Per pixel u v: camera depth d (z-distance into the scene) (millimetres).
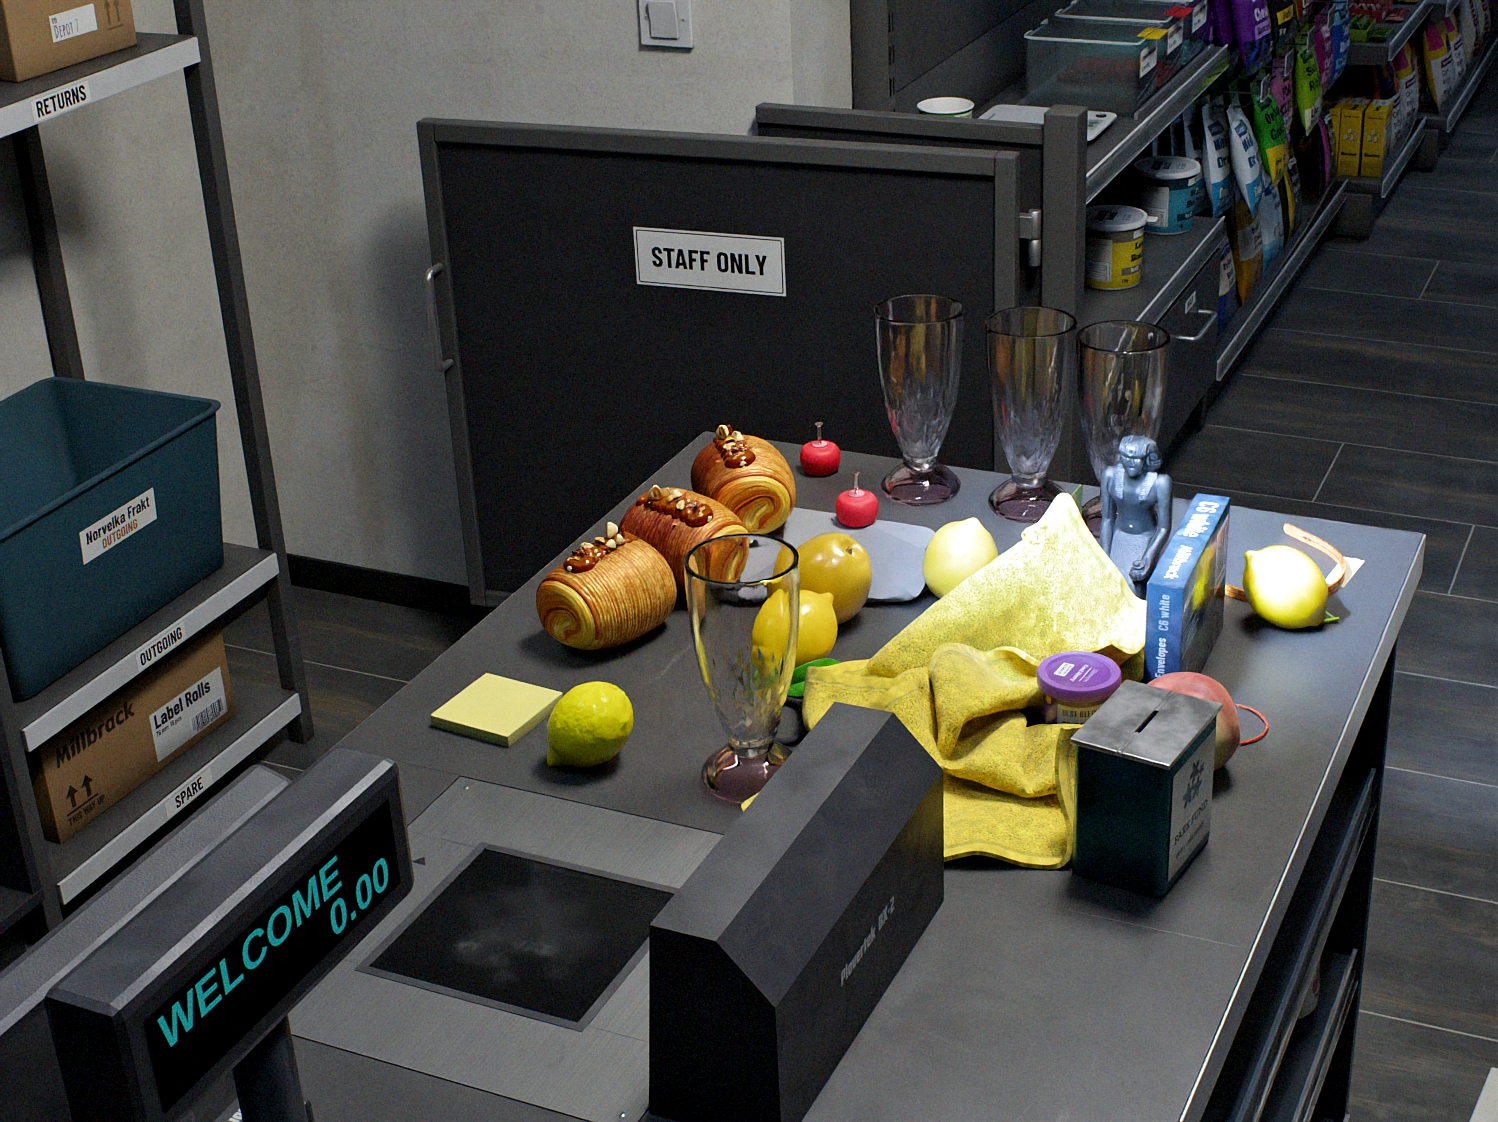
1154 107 3753
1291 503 4161
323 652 3793
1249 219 4655
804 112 3161
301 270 3718
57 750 3057
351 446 3839
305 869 911
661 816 1595
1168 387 4042
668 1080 1283
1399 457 4330
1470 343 4870
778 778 1369
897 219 3095
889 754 1410
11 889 2965
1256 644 1787
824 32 3255
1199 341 4221
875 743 1406
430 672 1806
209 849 1035
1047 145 3014
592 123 3351
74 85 2792
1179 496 4211
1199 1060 1323
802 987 1256
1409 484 4214
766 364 3273
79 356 3394
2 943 2979
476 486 3566
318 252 3686
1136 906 1469
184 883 885
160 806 3185
